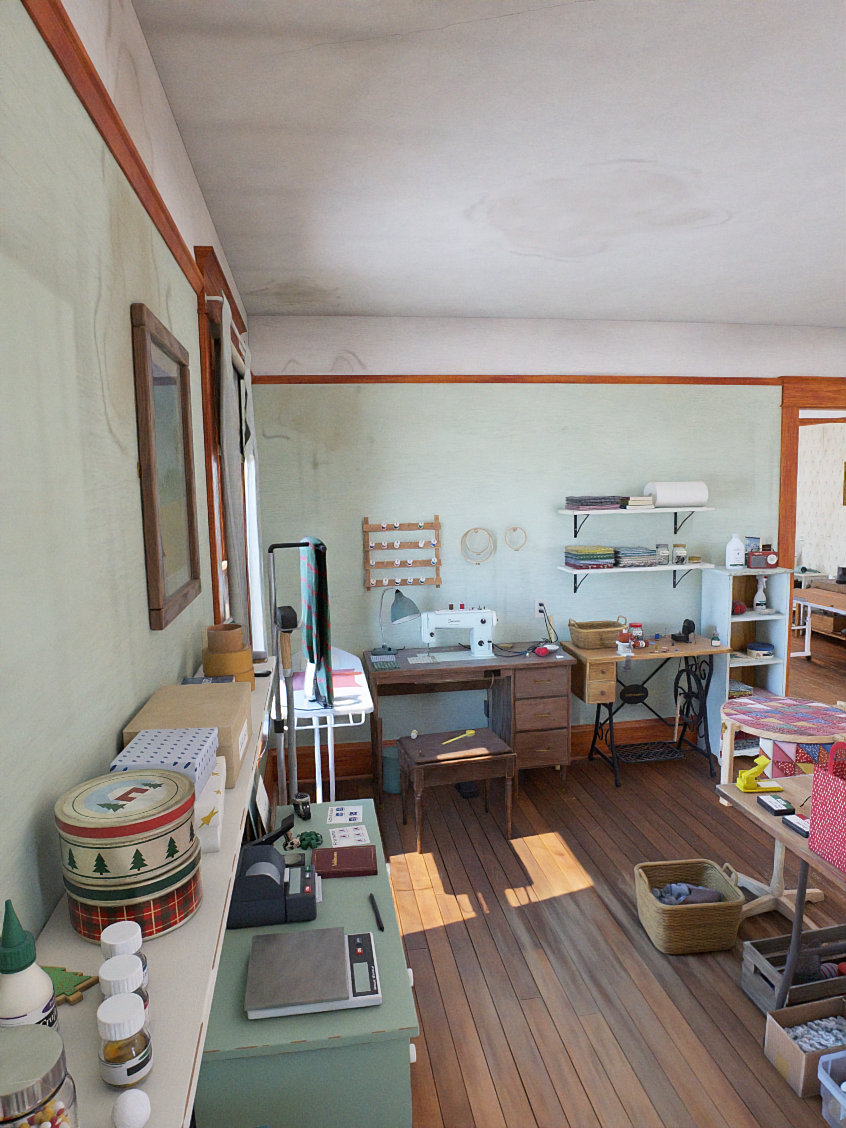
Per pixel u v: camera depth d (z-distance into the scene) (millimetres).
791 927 2605
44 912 737
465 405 3990
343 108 1679
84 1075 532
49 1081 422
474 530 4073
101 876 686
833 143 1869
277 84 1563
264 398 3822
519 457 4071
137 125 1302
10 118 718
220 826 915
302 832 1845
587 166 2030
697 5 1303
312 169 2014
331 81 1559
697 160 1988
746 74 1541
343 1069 1171
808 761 2401
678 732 4405
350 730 4104
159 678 1355
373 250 2756
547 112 1717
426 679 3634
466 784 3871
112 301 1112
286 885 1488
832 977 2240
